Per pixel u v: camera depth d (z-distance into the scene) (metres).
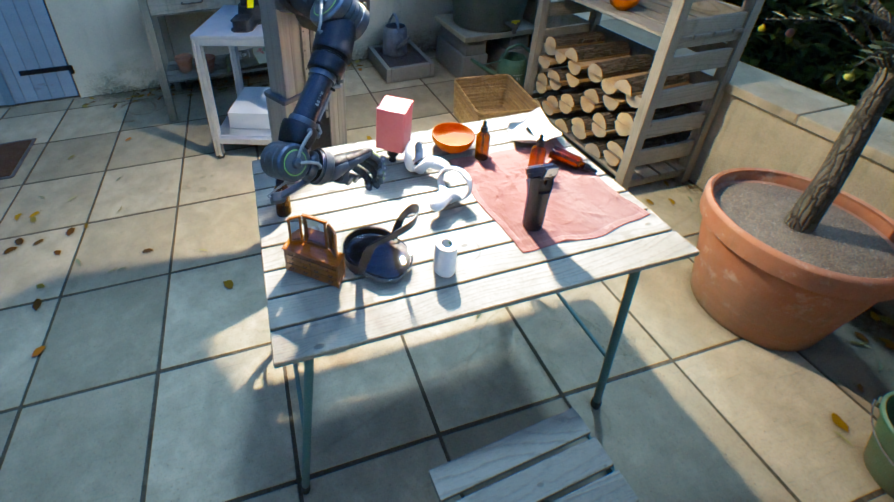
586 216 1.034
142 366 1.492
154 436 1.312
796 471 1.185
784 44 2.166
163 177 2.369
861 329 1.514
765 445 1.238
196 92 3.207
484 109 2.845
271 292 0.889
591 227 1.004
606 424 1.295
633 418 1.306
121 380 1.457
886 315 1.549
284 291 0.890
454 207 1.086
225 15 2.386
